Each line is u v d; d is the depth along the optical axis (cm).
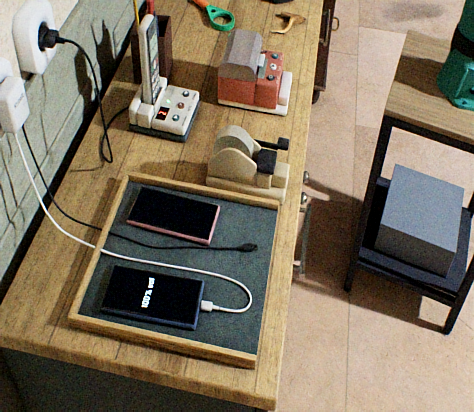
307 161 229.1
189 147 106.9
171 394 83.5
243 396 77.5
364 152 234.2
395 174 188.6
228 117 113.0
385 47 284.0
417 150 236.5
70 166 102.3
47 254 89.7
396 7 309.3
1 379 92.7
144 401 86.4
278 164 98.1
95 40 114.6
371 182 160.5
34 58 84.6
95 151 105.0
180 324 81.1
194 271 87.8
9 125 76.4
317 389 167.7
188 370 78.5
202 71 122.2
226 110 114.3
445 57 161.9
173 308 82.4
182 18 135.1
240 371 78.7
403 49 163.5
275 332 82.9
